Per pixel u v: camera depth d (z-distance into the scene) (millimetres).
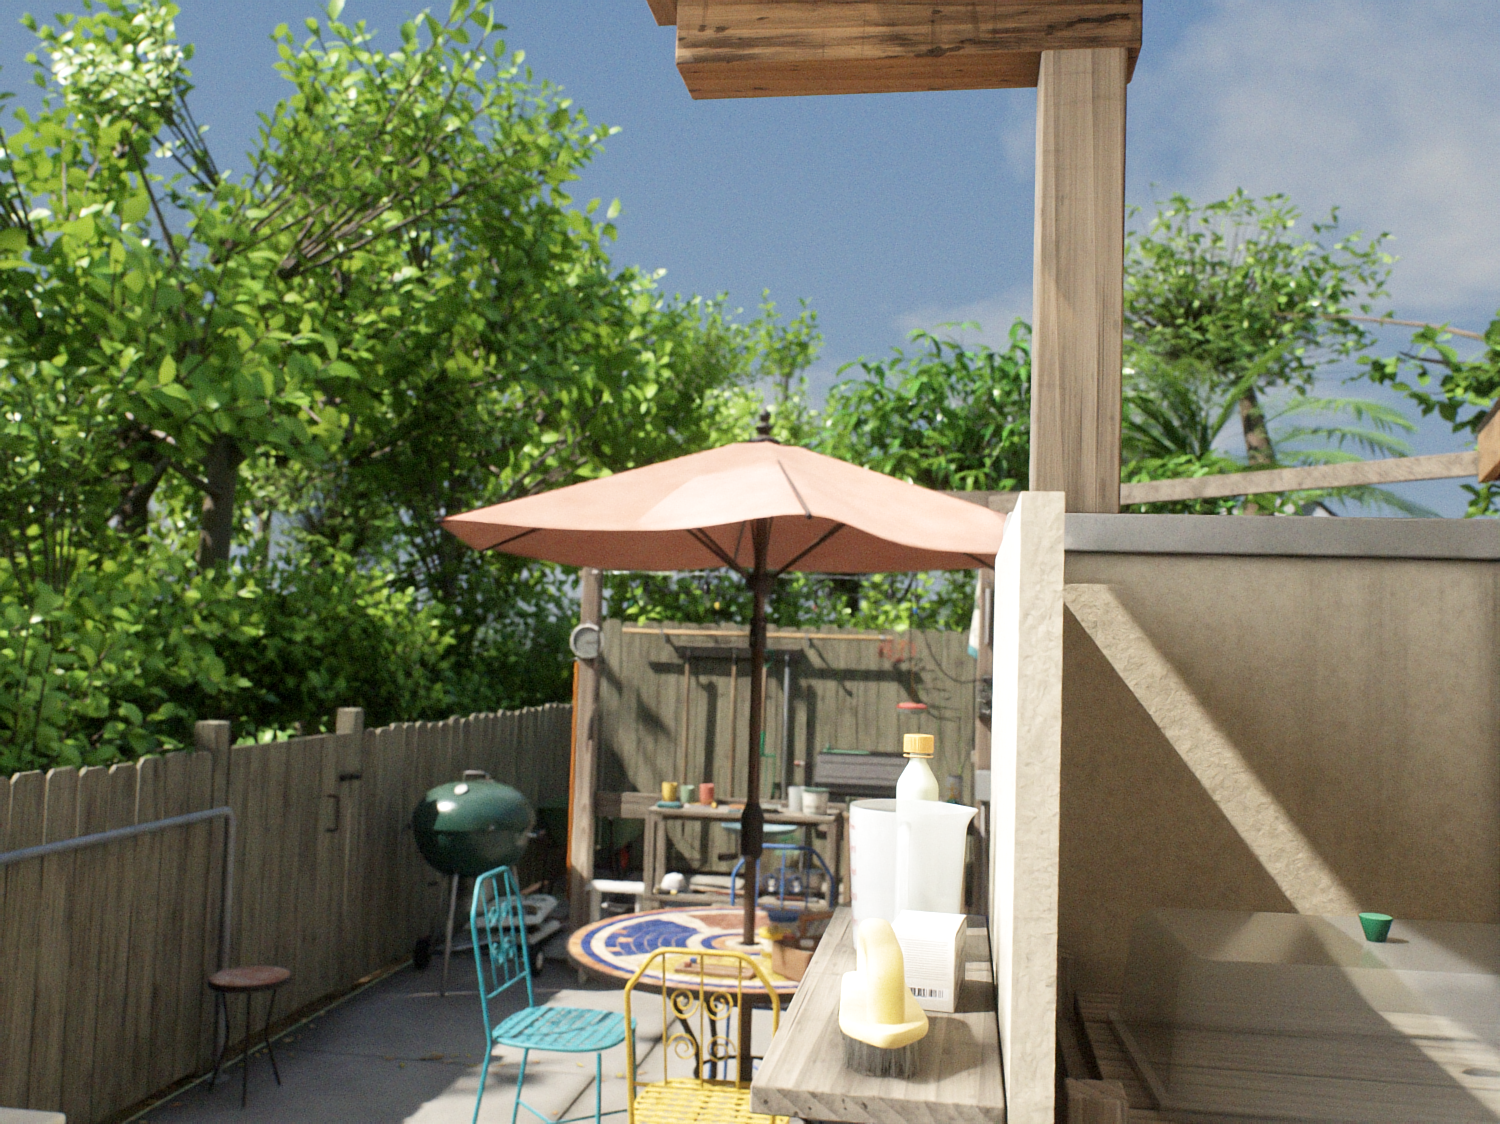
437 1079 4732
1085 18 1360
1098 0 1359
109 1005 4180
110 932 4177
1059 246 1352
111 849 4172
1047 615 828
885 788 8177
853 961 1191
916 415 10454
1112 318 1339
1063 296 1348
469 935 6176
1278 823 1270
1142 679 1299
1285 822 1269
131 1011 4291
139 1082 4342
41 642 6945
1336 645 1272
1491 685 1247
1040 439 1343
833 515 3005
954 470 10489
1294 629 1279
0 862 3558
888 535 3151
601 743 9253
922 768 1361
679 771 9153
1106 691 1303
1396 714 1259
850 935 1298
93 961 4097
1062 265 1350
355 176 8942
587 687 6444
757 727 3909
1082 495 1333
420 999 5763
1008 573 1034
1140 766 1294
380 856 6122
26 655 5819
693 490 3378
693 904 8028
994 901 1208
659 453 10999
